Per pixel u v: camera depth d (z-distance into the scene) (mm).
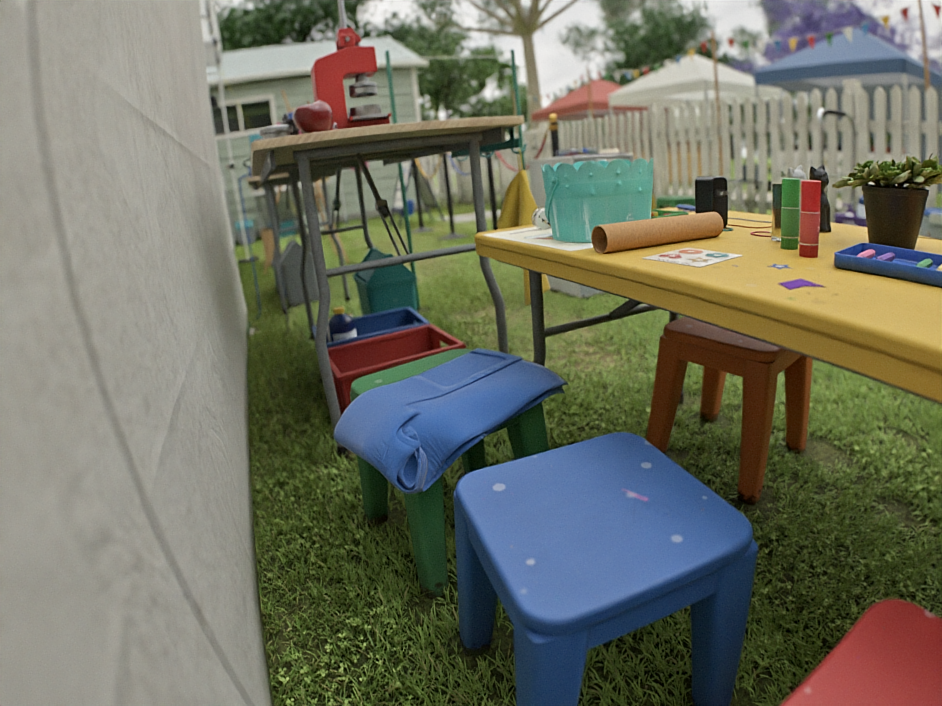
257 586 677
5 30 180
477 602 604
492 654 656
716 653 453
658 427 1031
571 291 2382
